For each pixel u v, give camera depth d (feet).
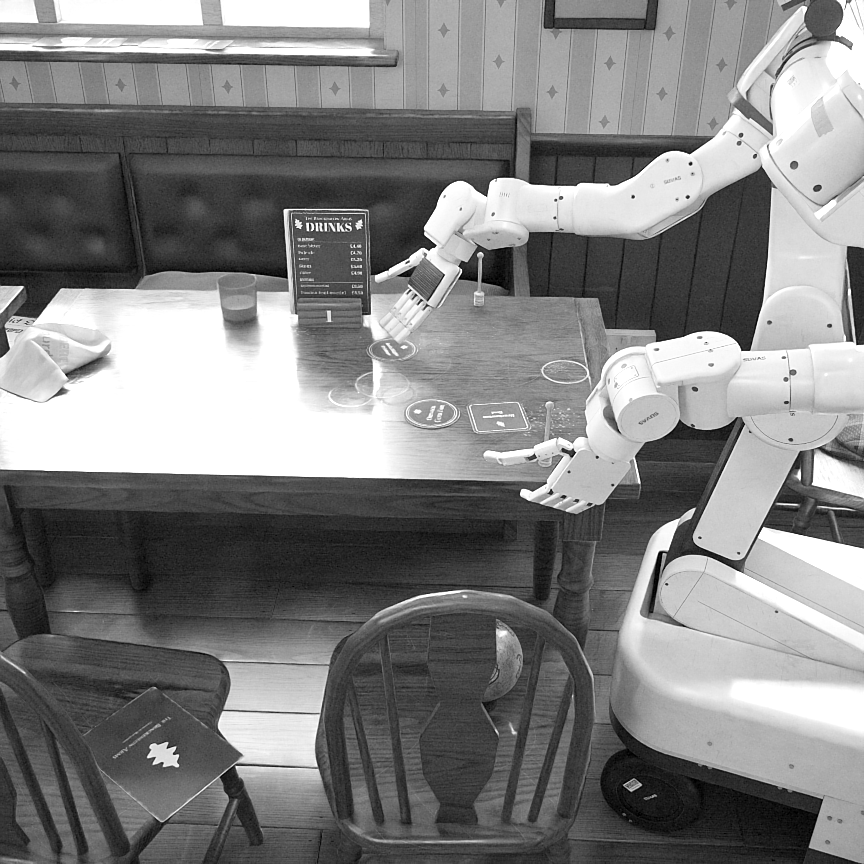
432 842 4.567
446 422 5.615
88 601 8.000
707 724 5.616
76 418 5.646
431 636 3.799
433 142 8.329
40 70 8.428
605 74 8.252
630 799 6.209
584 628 5.860
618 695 5.980
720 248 8.983
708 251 9.002
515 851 4.590
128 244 8.869
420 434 5.527
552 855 4.859
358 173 8.396
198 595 8.064
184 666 5.427
